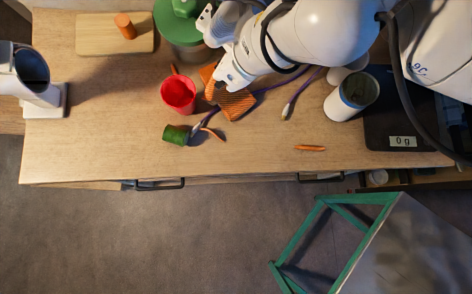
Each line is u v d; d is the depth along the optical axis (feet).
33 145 2.046
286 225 4.760
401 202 2.394
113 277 4.549
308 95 2.167
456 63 0.638
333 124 2.123
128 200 4.794
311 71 2.207
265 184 4.892
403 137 2.050
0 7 5.444
